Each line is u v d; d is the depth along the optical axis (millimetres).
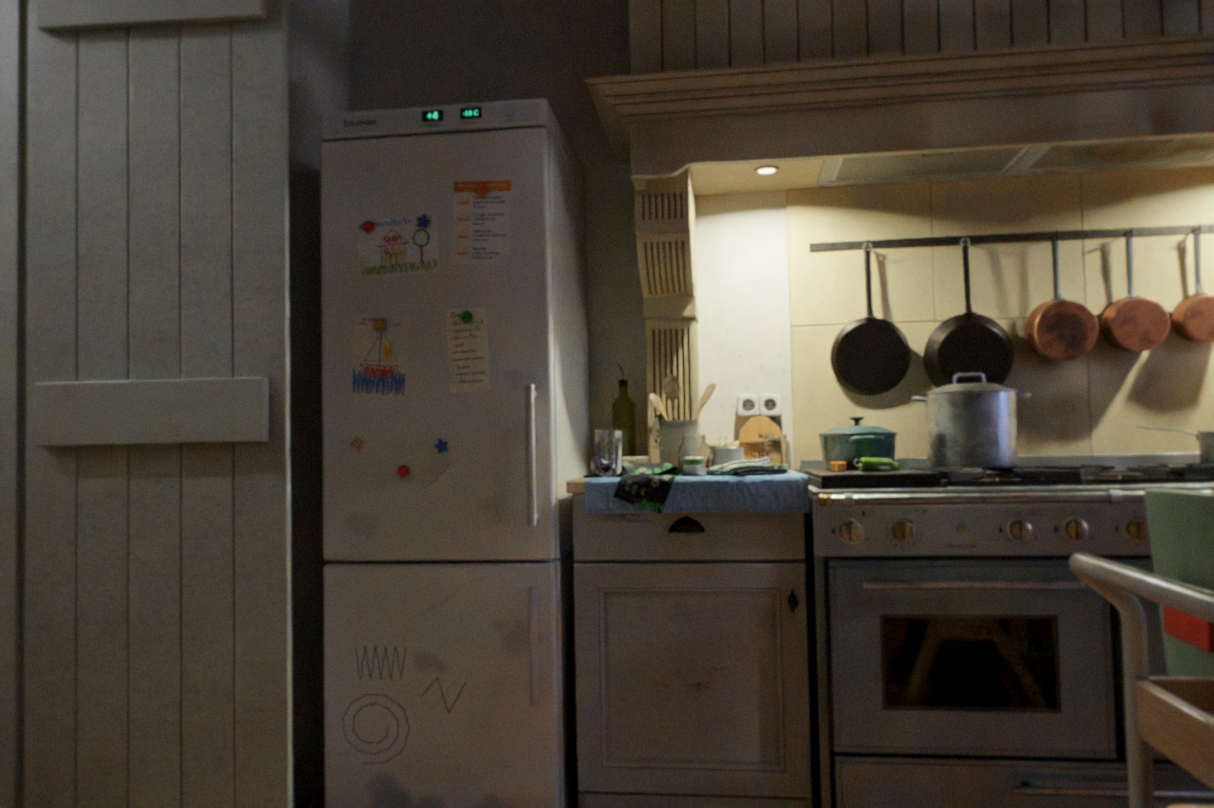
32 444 1700
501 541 2393
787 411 2999
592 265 3101
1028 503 2215
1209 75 2289
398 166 2468
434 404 2430
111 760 1664
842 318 2967
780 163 2732
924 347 2908
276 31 1692
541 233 2410
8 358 1730
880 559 2247
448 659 2400
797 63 2339
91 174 1710
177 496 1673
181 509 1676
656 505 2365
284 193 1681
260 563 1656
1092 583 845
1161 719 782
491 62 3173
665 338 2894
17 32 1753
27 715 1680
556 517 2415
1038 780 2165
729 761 2360
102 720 1669
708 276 3049
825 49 2435
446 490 2417
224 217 1686
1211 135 2318
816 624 2284
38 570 1689
